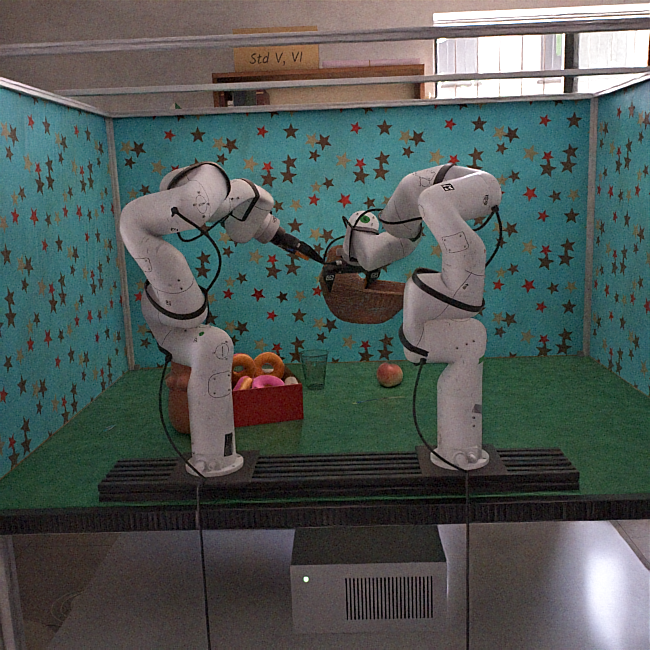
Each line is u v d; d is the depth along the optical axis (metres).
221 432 1.522
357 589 1.848
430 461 1.557
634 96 2.133
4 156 1.734
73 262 2.150
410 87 3.126
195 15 3.109
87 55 3.158
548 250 2.555
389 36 1.318
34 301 1.874
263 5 3.091
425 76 2.015
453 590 2.051
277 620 1.940
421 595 1.848
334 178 2.522
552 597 1.999
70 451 1.831
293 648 1.819
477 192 1.369
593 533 2.349
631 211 2.182
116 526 1.484
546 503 1.454
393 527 2.023
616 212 2.303
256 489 1.514
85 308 2.236
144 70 3.161
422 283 1.405
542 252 2.557
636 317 2.170
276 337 2.636
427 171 1.471
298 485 1.503
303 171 2.519
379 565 1.834
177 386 1.890
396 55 3.110
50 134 2.011
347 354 2.643
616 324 2.334
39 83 3.189
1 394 1.681
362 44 3.107
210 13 3.105
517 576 2.111
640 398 2.093
